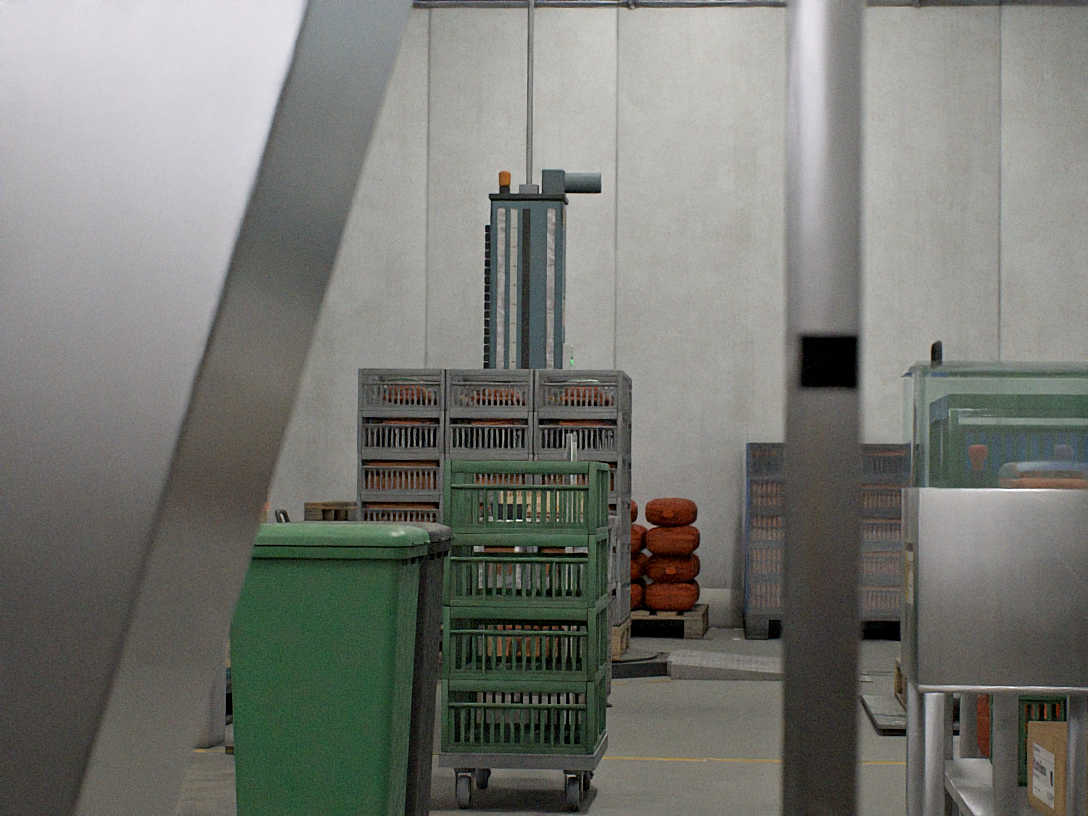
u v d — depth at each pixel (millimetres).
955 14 15977
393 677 5443
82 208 1584
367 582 5428
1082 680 3835
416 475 11818
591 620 6792
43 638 1578
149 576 1592
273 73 1577
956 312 15924
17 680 1579
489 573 11744
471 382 12378
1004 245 15913
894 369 15943
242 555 1876
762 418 15995
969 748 6422
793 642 1515
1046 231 15896
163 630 1678
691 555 15155
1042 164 15910
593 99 16132
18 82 1589
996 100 15942
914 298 15946
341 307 16215
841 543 1513
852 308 1517
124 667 1595
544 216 13630
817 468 1516
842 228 1519
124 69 1585
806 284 1519
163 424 1576
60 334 1583
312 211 1768
